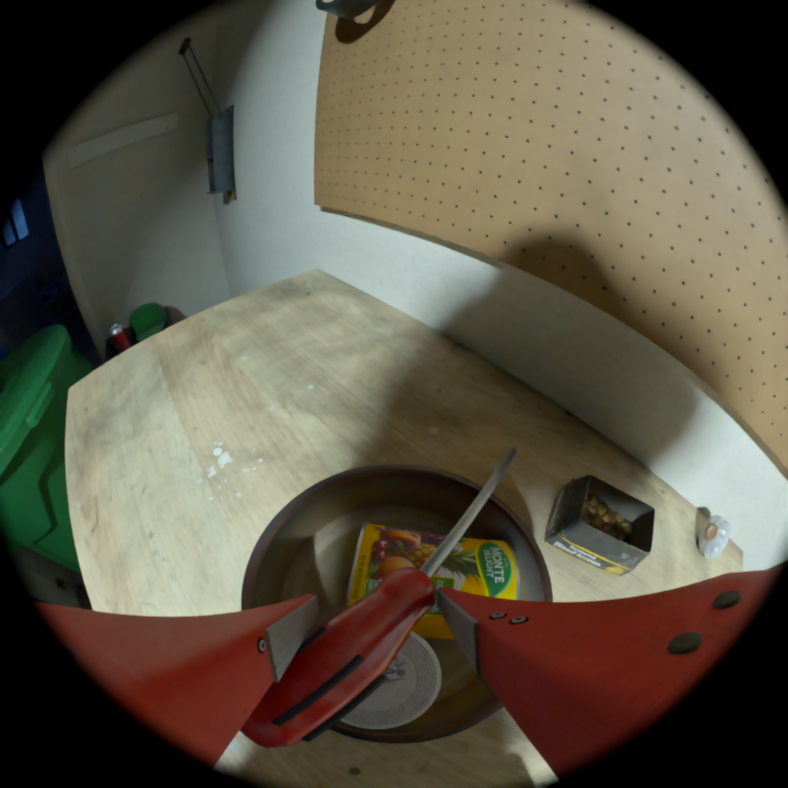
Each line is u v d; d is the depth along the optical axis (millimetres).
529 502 272
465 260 386
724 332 160
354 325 476
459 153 279
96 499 197
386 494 233
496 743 93
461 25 149
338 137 378
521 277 340
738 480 186
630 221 195
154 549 187
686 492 264
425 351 440
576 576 211
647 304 222
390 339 455
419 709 91
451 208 331
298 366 392
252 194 716
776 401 116
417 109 272
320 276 612
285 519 173
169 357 382
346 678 57
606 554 198
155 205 785
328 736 99
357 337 452
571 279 273
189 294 1158
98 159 430
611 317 279
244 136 598
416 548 160
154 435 279
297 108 421
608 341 294
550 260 280
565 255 265
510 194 270
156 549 188
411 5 147
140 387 330
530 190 252
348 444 309
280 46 319
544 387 392
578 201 223
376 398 362
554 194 237
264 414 326
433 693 100
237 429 306
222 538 215
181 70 417
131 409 299
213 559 199
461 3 120
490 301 391
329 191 462
